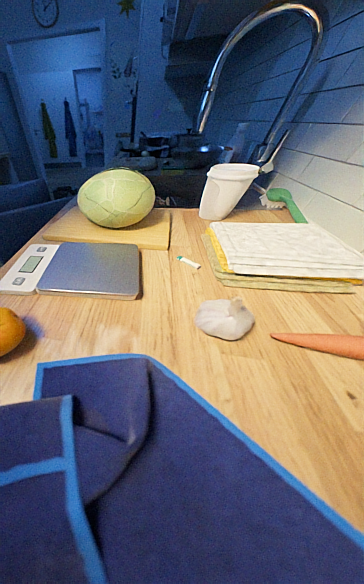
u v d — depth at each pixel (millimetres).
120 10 2132
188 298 275
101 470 129
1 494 128
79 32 2344
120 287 268
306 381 184
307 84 501
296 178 494
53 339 233
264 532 118
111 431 154
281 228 339
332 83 428
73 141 4537
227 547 115
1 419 157
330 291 263
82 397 180
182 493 132
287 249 288
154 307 265
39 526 114
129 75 2515
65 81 3822
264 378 188
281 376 188
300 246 292
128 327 241
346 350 186
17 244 1160
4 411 162
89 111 6956
